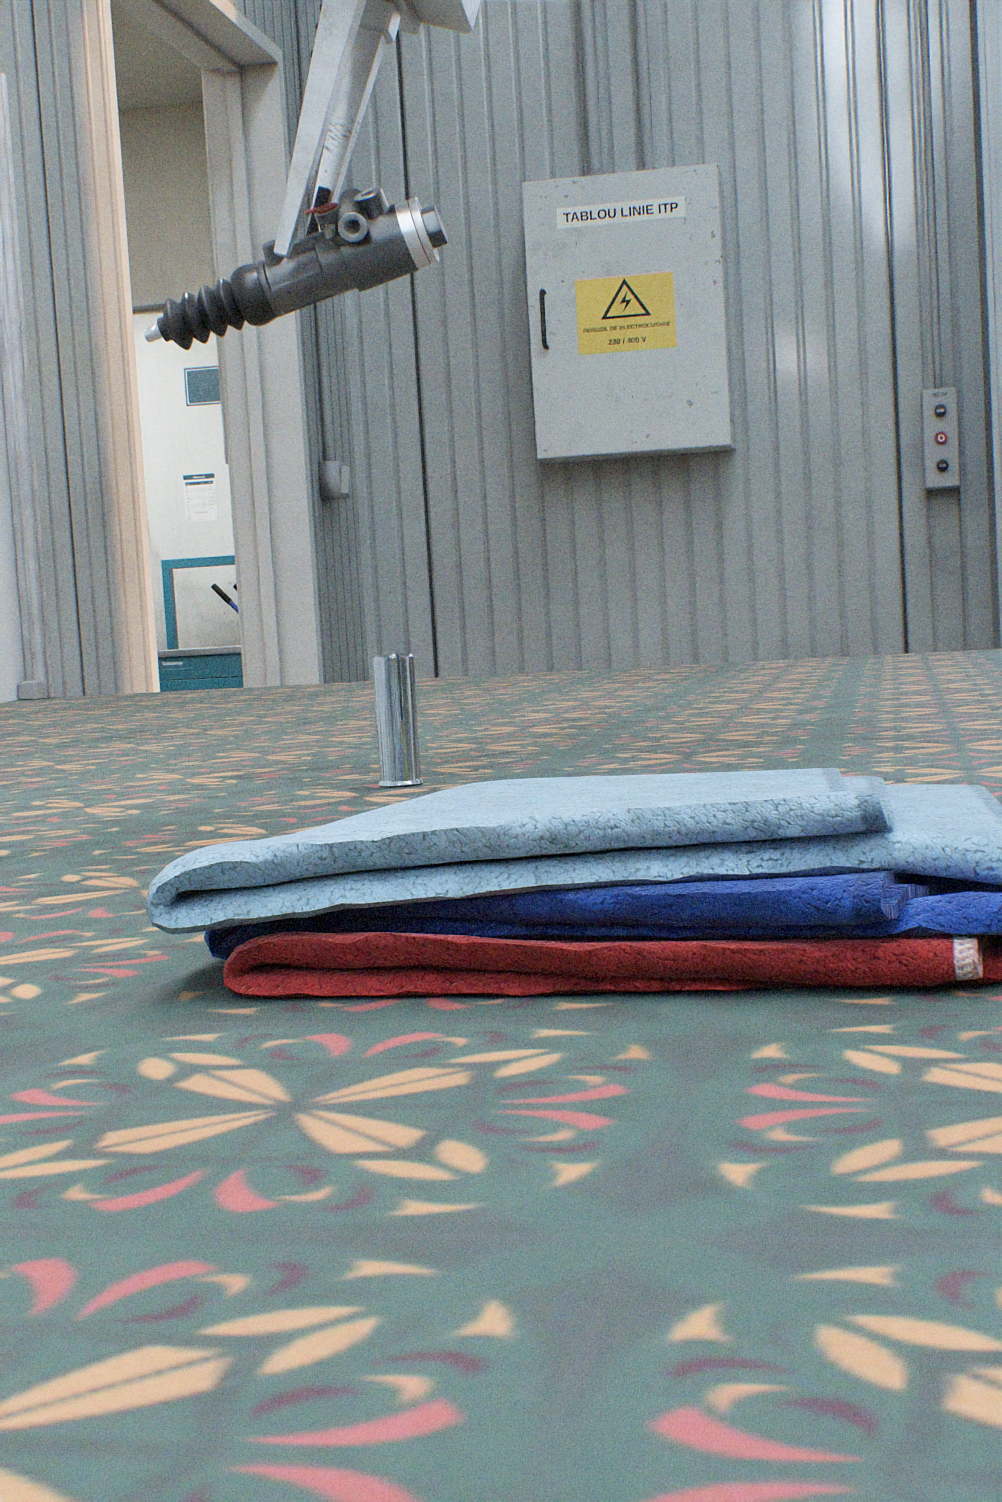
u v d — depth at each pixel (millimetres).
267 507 3875
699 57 4040
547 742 927
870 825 329
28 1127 270
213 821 659
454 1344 182
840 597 4086
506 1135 251
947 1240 202
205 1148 254
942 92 3956
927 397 3963
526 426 4177
